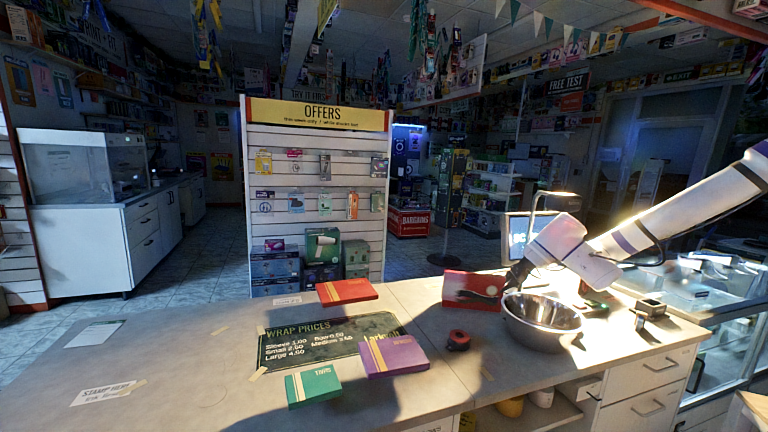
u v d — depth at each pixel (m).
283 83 6.165
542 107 6.837
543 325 1.029
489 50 4.216
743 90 4.150
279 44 4.456
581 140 6.019
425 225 5.034
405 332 0.950
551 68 4.058
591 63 4.571
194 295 2.883
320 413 0.650
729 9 1.382
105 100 3.485
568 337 0.856
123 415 0.625
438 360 0.832
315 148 2.366
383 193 2.500
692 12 1.301
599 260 0.929
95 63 3.037
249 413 0.642
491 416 0.948
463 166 3.766
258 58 5.287
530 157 7.191
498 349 0.894
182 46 4.850
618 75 5.155
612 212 5.566
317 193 2.441
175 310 1.004
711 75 4.184
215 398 0.674
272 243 2.200
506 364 0.832
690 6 1.293
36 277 2.455
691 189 0.875
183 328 0.913
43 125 2.543
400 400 0.694
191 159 6.279
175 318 0.961
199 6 2.041
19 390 0.673
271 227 2.376
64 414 0.622
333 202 2.504
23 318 2.413
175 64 5.762
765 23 1.462
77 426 0.598
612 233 1.015
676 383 1.097
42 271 2.475
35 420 0.607
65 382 0.699
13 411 0.624
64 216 2.441
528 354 0.879
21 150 2.282
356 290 1.073
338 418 0.641
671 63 4.402
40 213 2.387
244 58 5.341
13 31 2.205
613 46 3.055
